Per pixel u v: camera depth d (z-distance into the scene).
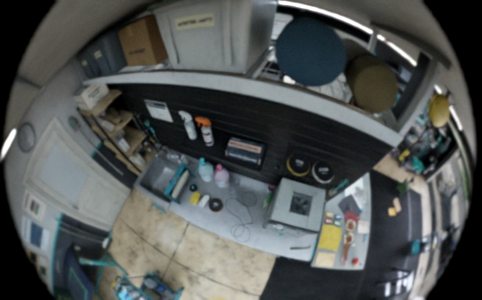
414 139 1.937
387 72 0.222
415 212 1.642
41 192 0.492
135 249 1.729
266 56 0.605
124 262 1.533
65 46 0.166
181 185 1.443
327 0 0.369
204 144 1.059
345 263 0.941
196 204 1.424
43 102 0.442
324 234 1.203
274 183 1.413
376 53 1.491
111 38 0.468
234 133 1.041
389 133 0.317
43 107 0.462
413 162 2.166
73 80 0.802
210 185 1.551
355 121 0.364
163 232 1.979
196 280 1.558
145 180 1.653
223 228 1.287
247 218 1.344
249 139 1.032
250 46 0.403
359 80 0.296
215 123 1.030
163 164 1.933
